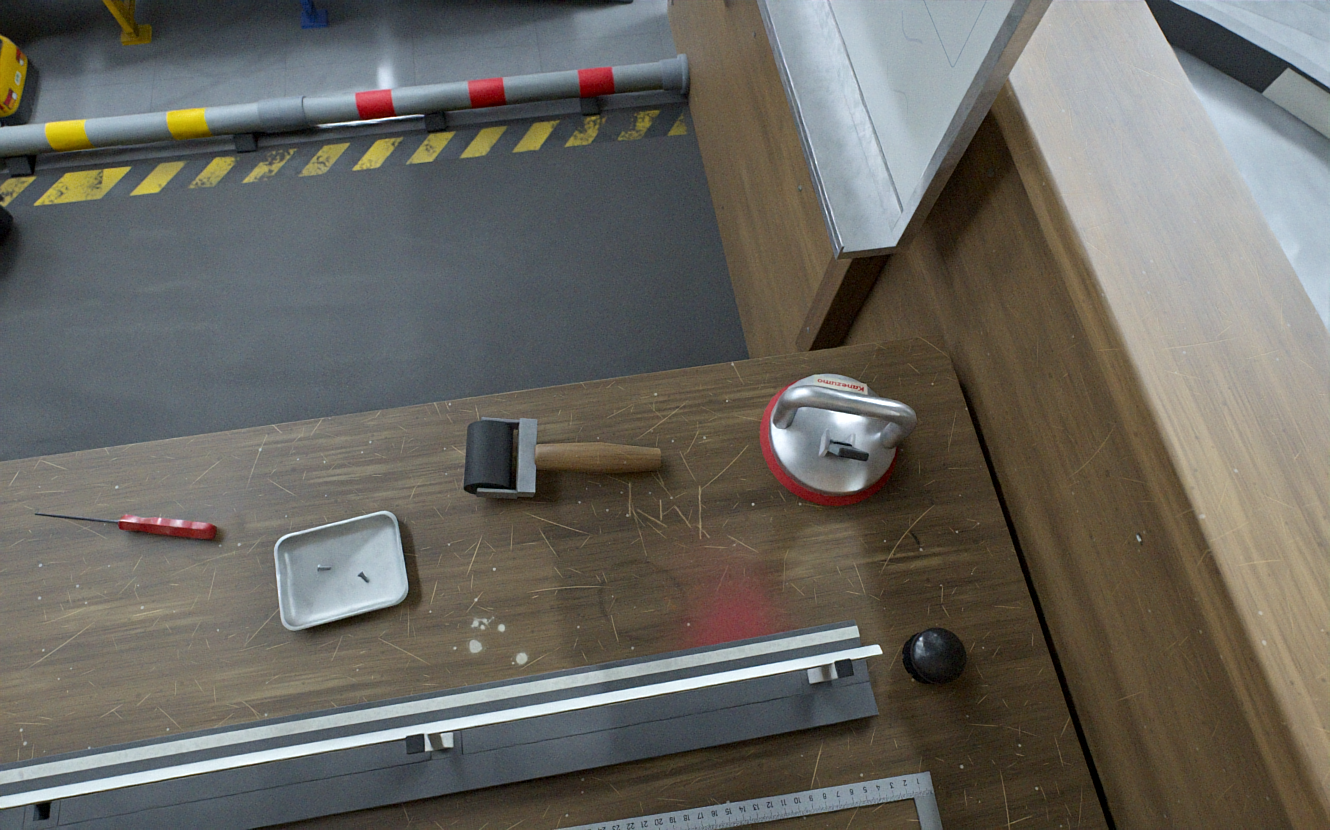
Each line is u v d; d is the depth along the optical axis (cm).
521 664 57.0
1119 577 52.6
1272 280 48.5
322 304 157.6
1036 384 59.2
